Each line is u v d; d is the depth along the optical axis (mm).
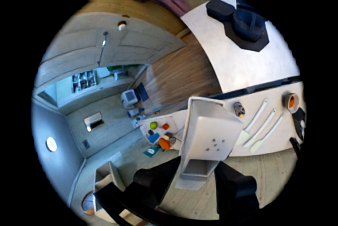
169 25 556
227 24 126
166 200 251
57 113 571
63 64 196
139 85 1889
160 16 394
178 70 1139
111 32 289
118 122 2052
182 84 1206
